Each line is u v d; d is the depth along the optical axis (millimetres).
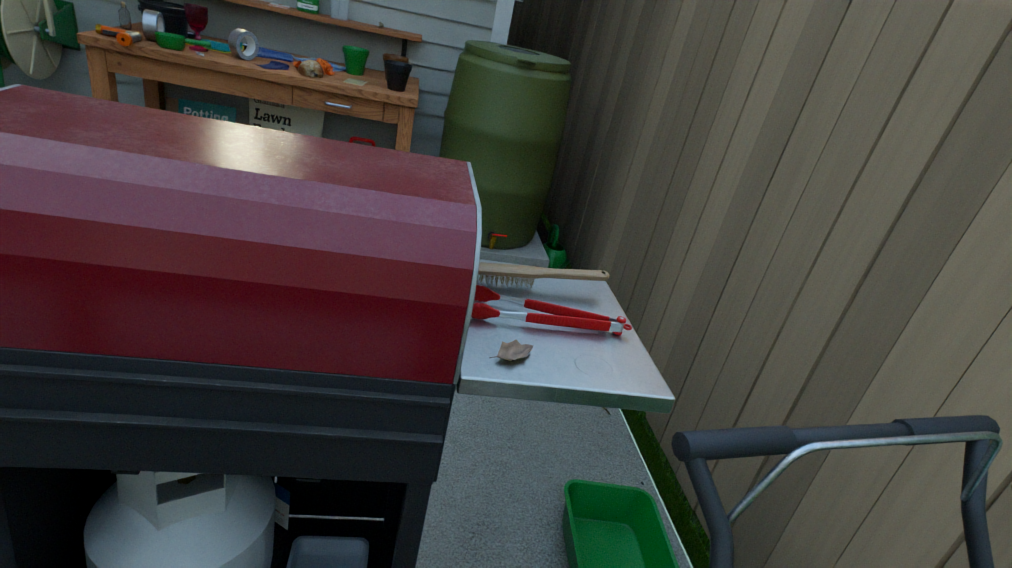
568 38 4030
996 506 1010
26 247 642
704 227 1988
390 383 766
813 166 1504
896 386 1204
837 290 1378
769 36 1771
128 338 700
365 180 758
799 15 1657
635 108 2698
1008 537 989
